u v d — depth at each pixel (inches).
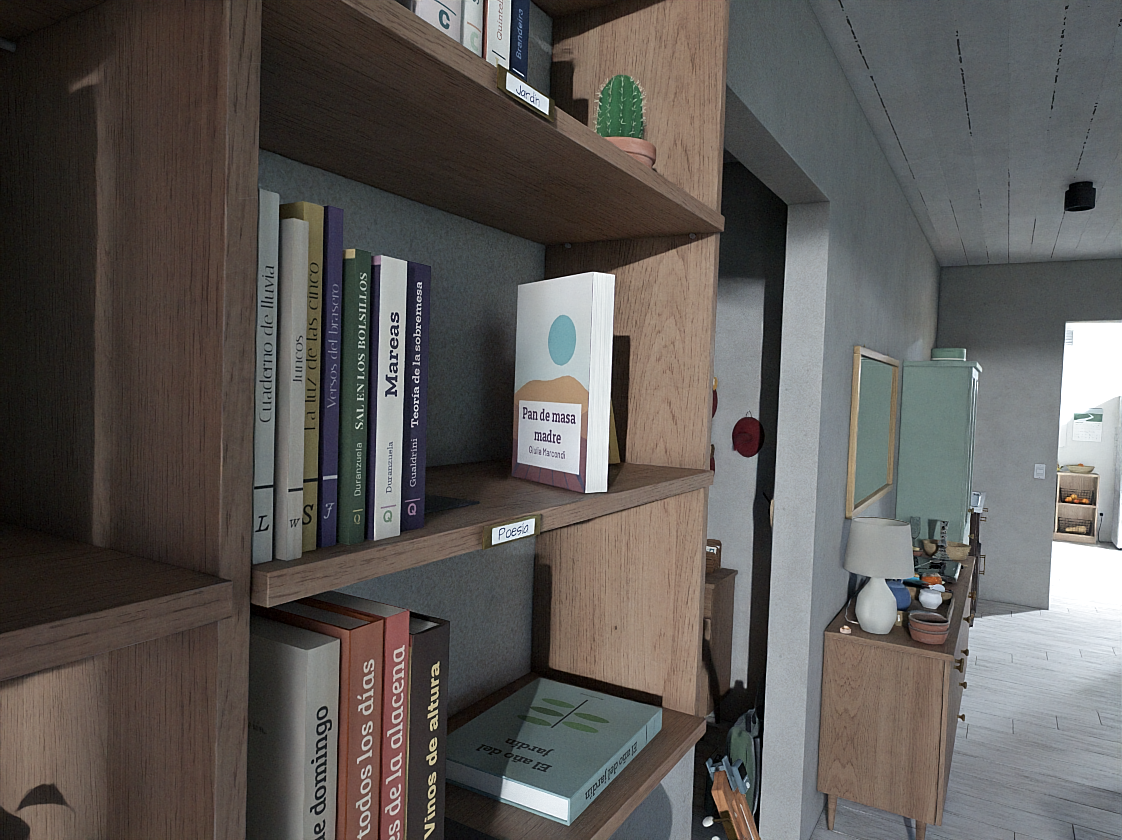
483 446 37.61
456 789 29.74
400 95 20.42
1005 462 250.50
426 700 19.64
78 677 16.85
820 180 97.88
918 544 181.28
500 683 39.95
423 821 19.78
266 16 16.22
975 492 226.58
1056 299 242.52
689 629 37.42
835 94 103.03
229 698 14.49
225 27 13.83
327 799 17.22
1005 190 164.06
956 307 257.28
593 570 40.19
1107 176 151.35
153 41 15.00
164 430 15.01
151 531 15.29
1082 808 124.67
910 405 181.73
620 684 39.45
